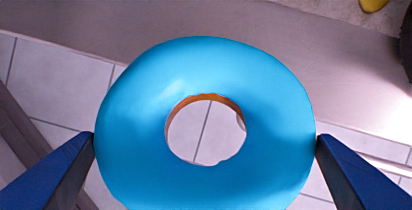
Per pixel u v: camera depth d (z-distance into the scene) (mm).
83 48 221
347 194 129
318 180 1089
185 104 180
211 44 165
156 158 153
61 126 1101
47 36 221
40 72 1085
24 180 128
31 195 120
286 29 215
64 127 1101
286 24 215
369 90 217
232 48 165
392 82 216
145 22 218
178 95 165
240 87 163
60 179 130
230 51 164
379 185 127
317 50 216
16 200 117
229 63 162
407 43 192
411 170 332
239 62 163
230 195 145
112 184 152
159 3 216
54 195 122
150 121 159
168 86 162
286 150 151
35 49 1077
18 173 849
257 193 146
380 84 217
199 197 145
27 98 1095
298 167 151
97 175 1113
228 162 156
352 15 210
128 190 149
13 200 117
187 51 163
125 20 218
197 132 1087
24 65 1084
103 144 155
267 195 146
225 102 179
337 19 211
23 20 220
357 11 210
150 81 160
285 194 150
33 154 885
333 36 214
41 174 131
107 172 153
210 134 1086
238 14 215
